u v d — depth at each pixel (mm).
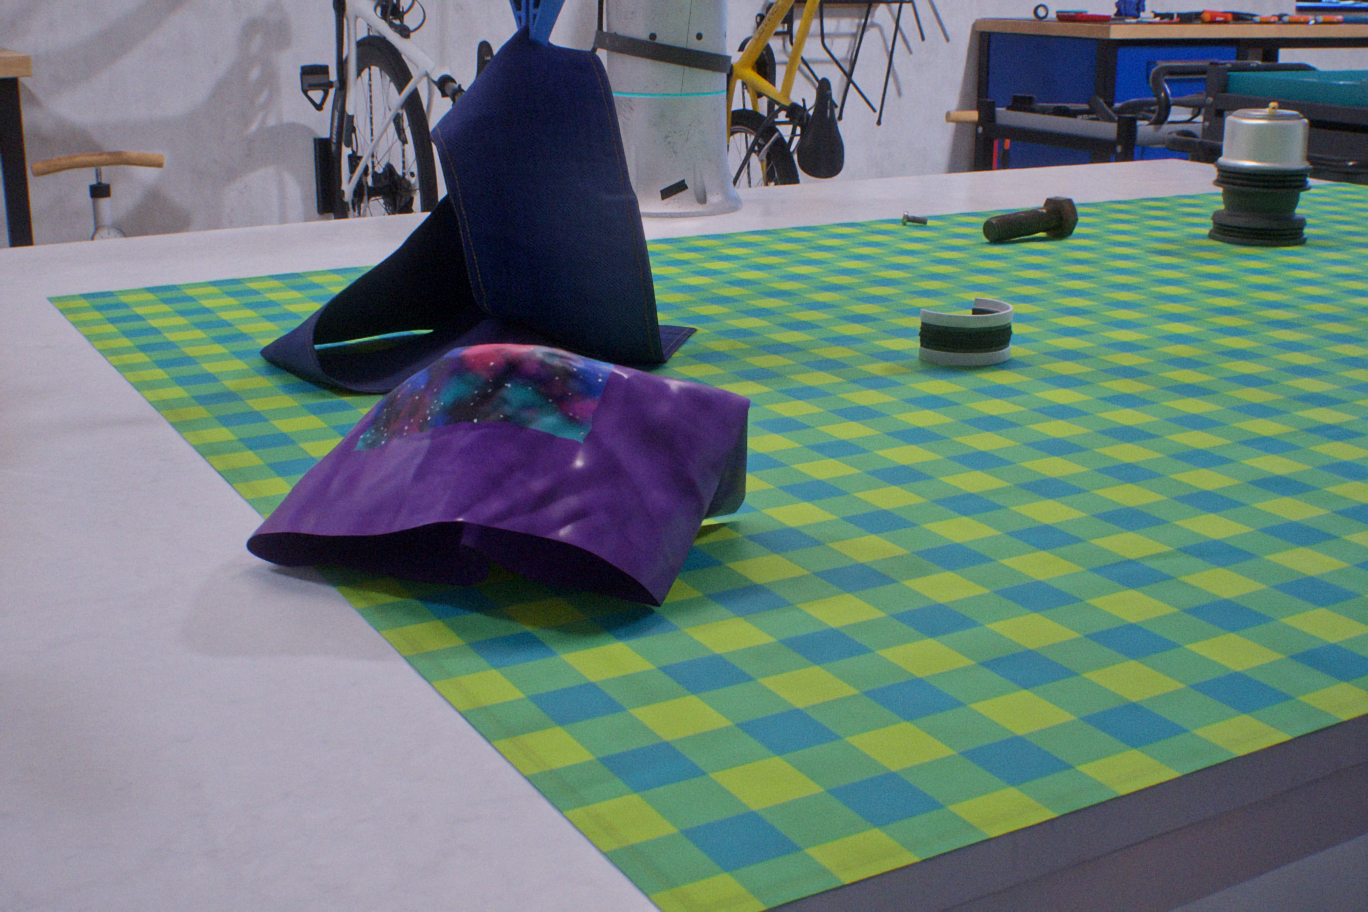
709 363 1054
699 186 1693
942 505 775
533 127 1018
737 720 554
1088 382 1005
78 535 737
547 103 1024
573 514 637
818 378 1015
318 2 3817
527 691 576
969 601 657
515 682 583
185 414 936
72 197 3660
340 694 575
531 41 1036
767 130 4050
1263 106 2593
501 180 1006
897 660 602
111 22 3605
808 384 1000
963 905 497
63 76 3585
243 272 1385
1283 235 1509
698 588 672
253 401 964
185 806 496
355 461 700
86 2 3568
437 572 685
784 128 4510
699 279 1338
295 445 874
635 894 450
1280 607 649
